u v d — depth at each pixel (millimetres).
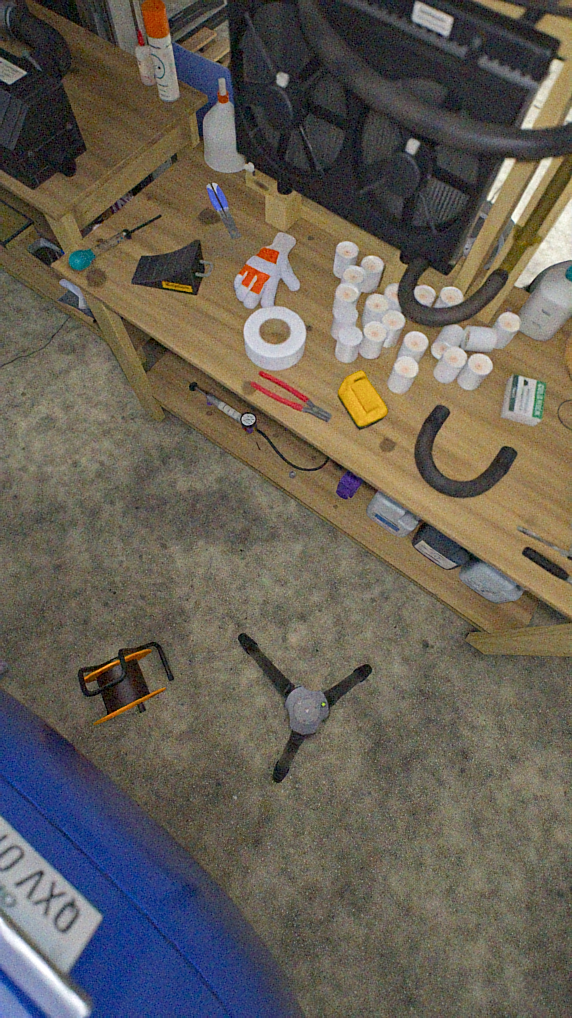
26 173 1177
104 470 1880
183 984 692
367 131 953
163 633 1678
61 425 1940
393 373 1073
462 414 1106
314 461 1707
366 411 1035
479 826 1512
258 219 1292
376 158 990
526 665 1684
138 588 1728
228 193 1321
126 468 1886
